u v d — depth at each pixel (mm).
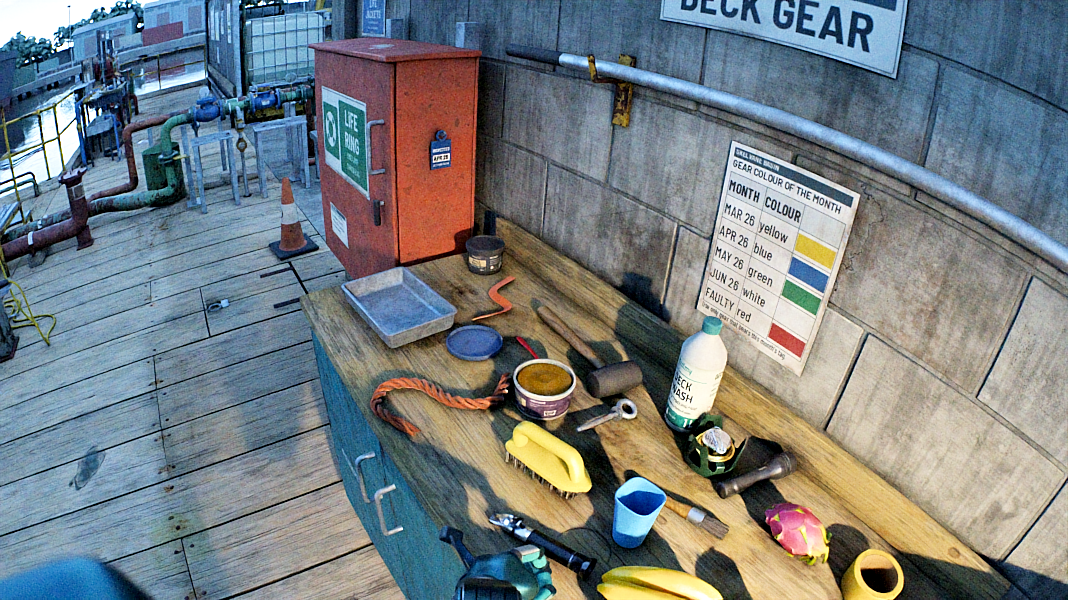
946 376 703
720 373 948
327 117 1790
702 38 905
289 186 3242
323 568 1627
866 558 727
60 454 1797
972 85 534
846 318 849
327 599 1534
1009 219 510
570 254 1449
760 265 968
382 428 988
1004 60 474
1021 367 583
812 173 818
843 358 871
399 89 1294
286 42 6355
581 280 1350
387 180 1447
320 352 1353
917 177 611
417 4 1733
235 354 2516
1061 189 465
